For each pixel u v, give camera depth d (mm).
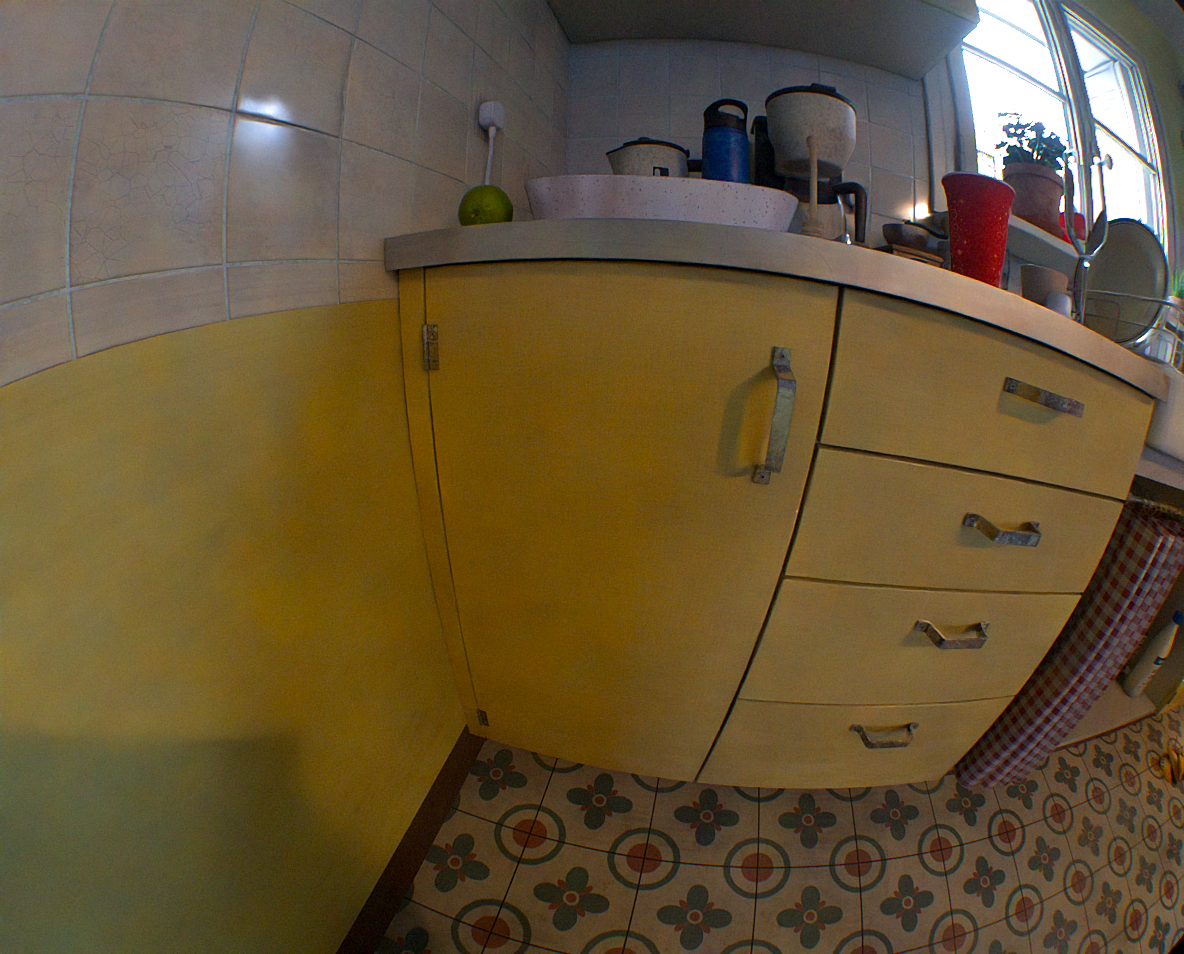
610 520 410
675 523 394
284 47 149
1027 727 334
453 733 595
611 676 498
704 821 571
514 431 399
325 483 320
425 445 431
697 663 457
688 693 481
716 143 481
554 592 464
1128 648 229
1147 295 188
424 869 465
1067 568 282
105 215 96
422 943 338
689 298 315
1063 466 254
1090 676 263
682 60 609
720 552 394
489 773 665
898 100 508
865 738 422
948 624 356
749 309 306
